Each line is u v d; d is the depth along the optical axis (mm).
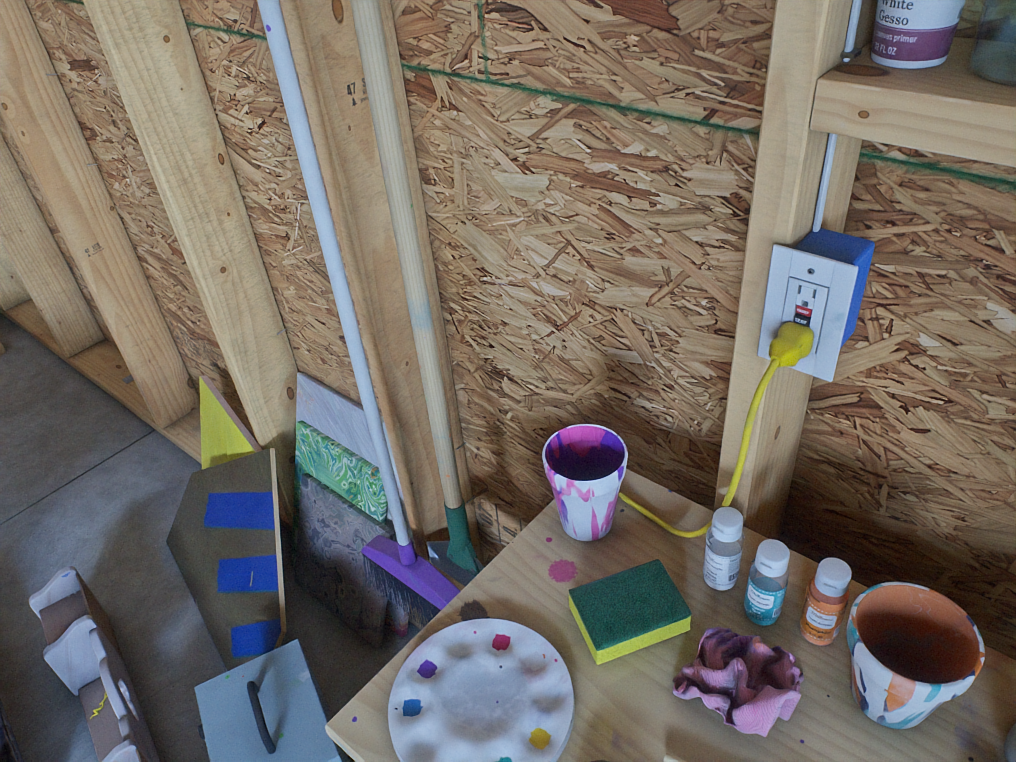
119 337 2146
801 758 654
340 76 964
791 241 644
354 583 1744
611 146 880
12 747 1514
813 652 728
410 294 912
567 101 887
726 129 776
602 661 733
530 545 854
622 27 792
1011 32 584
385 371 1225
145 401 2312
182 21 1316
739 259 849
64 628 1701
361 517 1678
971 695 684
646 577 768
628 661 736
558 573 822
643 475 1163
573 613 774
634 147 861
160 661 1767
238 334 1632
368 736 699
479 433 1413
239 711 1321
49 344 2785
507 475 1427
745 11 703
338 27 937
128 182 1867
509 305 1156
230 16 1230
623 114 847
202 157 1431
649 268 939
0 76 1716
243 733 1290
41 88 1785
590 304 1041
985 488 801
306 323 1640
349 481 1708
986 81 527
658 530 856
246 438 1836
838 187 690
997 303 695
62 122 1844
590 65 841
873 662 610
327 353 1650
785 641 739
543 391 1215
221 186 1481
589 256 995
